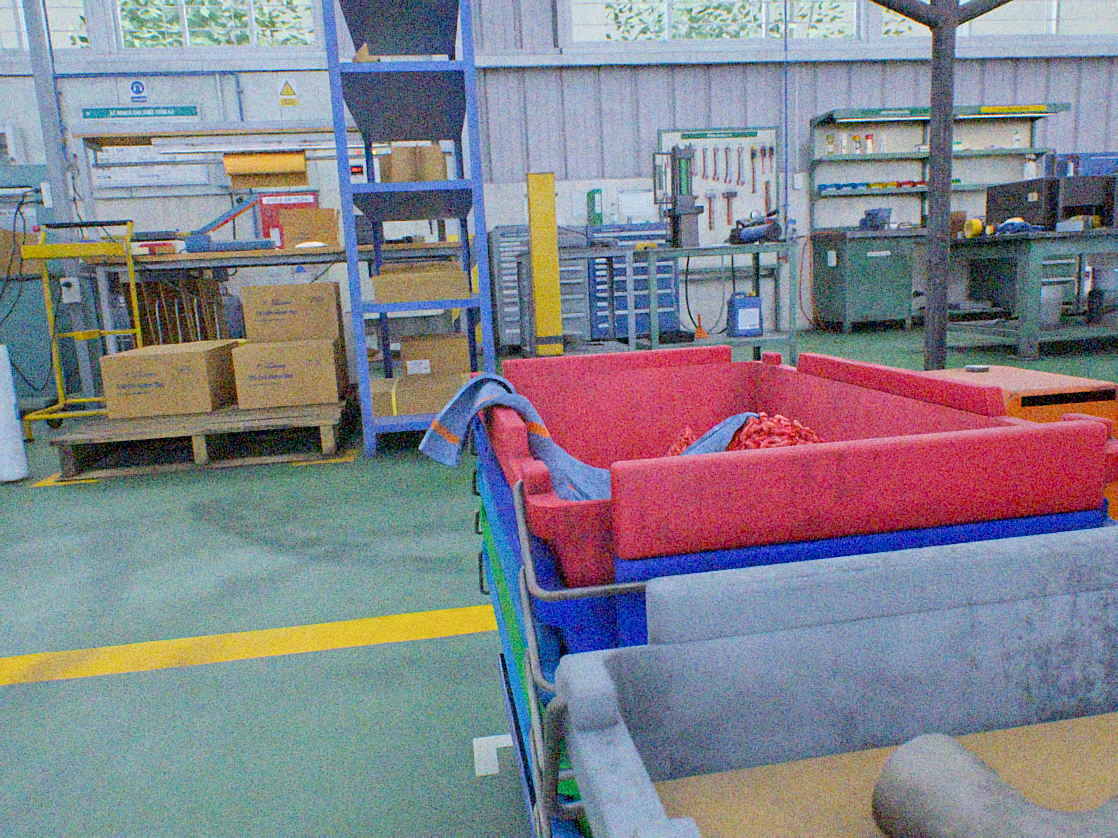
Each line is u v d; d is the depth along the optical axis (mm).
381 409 3258
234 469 3006
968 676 352
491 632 1508
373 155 4642
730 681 335
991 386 640
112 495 2708
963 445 470
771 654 337
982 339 6105
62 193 4262
